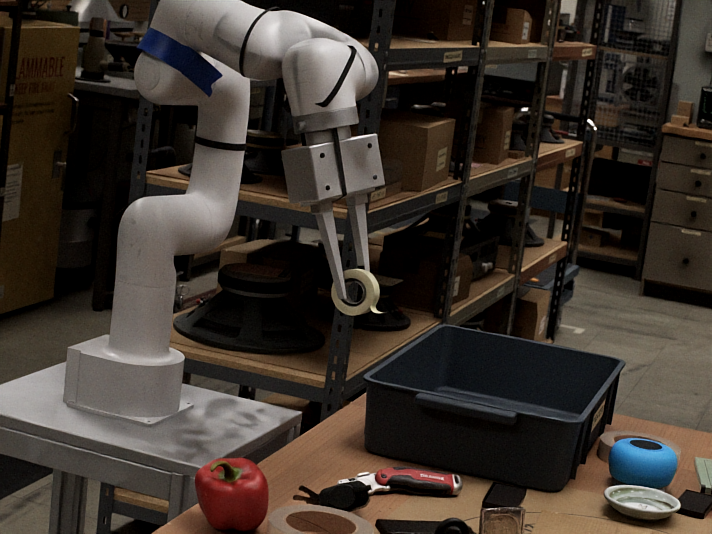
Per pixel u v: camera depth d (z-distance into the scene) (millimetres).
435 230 5230
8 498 4115
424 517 1828
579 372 2335
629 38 8614
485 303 4988
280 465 1950
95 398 2047
